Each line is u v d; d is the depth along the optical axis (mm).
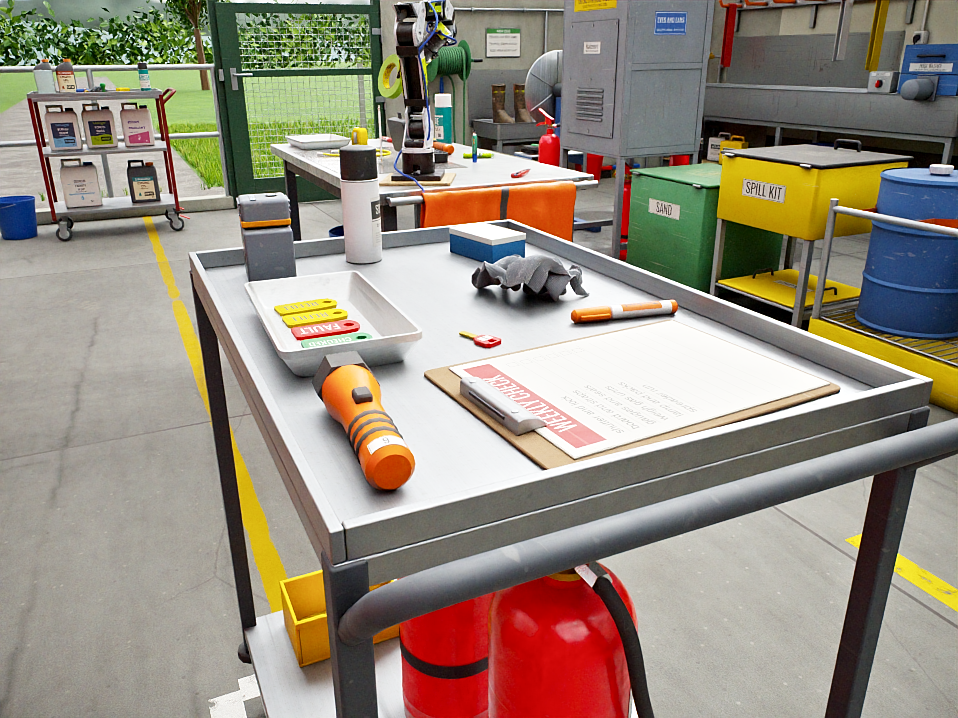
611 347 803
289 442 573
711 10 4009
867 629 754
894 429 668
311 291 969
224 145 6127
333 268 1141
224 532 1995
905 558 1861
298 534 1982
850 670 778
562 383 717
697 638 1614
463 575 403
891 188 2751
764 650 1580
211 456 2376
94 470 2304
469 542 512
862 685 786
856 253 4660
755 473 611
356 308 944
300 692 1229
